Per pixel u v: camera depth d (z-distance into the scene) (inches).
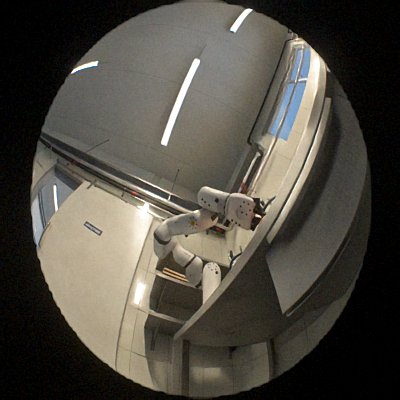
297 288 8.46
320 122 8.53
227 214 23.59
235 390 20.16
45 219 109.70
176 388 19.58
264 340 29.09
